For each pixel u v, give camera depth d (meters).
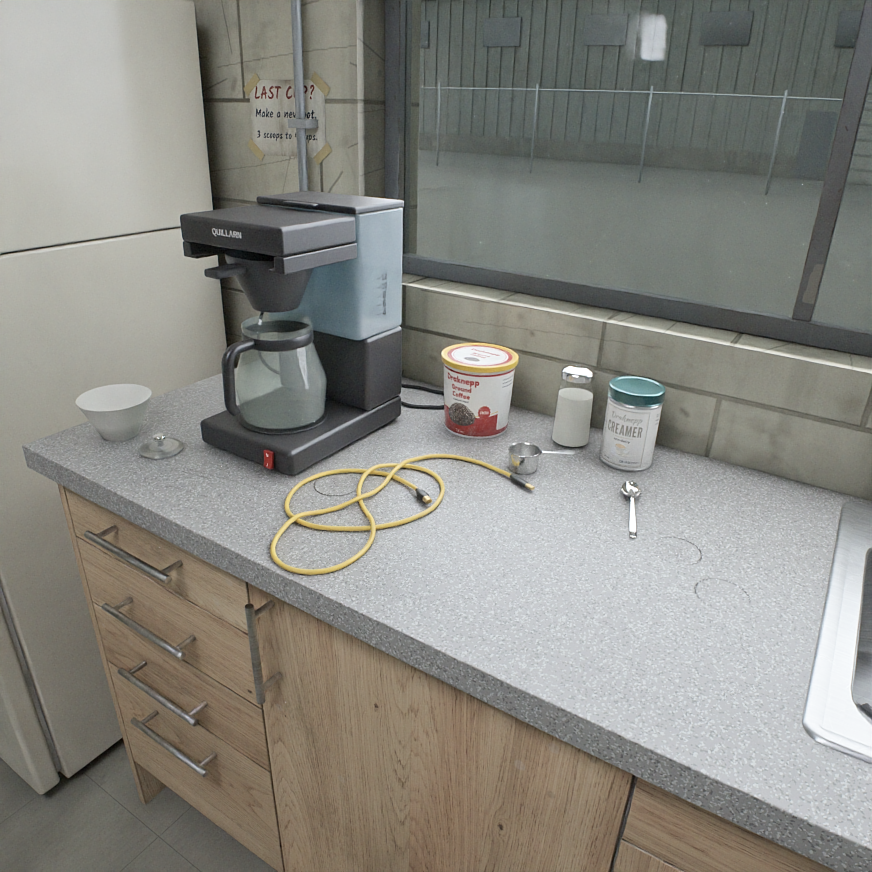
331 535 0.869
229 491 0.959
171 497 0.939
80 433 1.111
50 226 1.157
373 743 0.887
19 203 1.103
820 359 0.981
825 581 0.809
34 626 1.326
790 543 0.883
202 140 1.369
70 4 1.083
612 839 0.707
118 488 0.956
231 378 0.963
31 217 1.126
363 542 0.857
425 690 0.788
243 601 0.936
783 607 0.764
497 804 0.791
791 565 0.838
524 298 1.245
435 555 0.837
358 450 1.088
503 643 0.700
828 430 0.991
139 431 1.125
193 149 1.357
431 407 1.245
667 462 1.084
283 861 1.190
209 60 1.380
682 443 1.123
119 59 1.179
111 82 1.178
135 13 1.179
